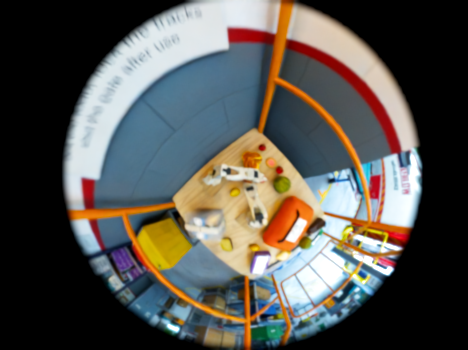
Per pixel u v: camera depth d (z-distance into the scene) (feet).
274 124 2.249
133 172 0.585
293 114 1.473
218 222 1.422
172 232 1.747
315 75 0.459
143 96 0.230
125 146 0.342
